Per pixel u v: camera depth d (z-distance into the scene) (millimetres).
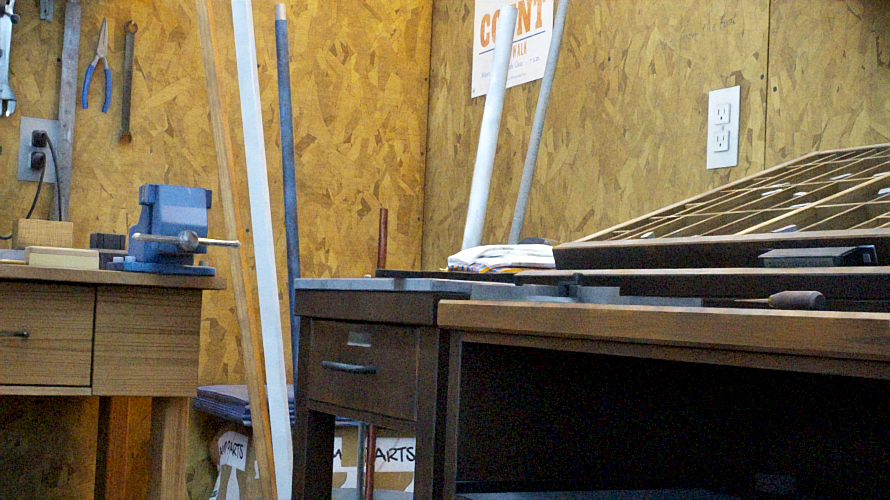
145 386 1946
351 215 2735
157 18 2544
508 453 1407
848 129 1709
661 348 1071
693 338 1015
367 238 2752
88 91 2477
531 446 1421
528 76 2452
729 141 1919
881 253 1011
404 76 2801
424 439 1444
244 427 2319
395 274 1481
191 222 1898
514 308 1262
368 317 1575
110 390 1921
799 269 1050
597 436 1463
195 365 1983
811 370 916
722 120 1931
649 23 2120
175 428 2005
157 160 2539
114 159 2499
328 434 1776
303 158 2686
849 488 1454
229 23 2614
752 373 1573
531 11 2457
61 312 1889
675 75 2049
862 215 1184
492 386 1399
